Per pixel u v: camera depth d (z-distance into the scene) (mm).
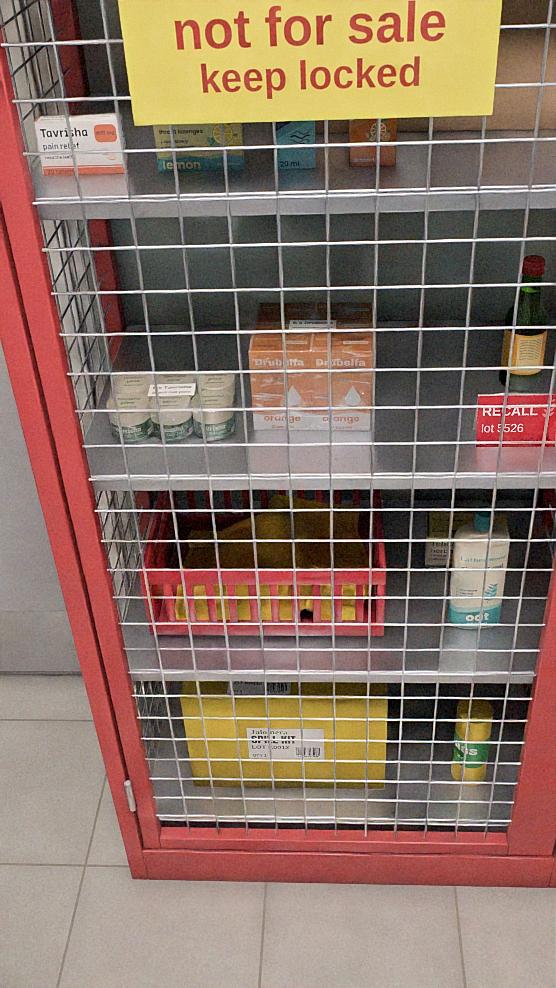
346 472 1200
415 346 1453
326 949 1589
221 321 1558
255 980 1553
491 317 1531
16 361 1074
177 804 1686
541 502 1695
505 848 1598
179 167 1046
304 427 1277
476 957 1568
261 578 1395
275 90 892
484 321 1509
